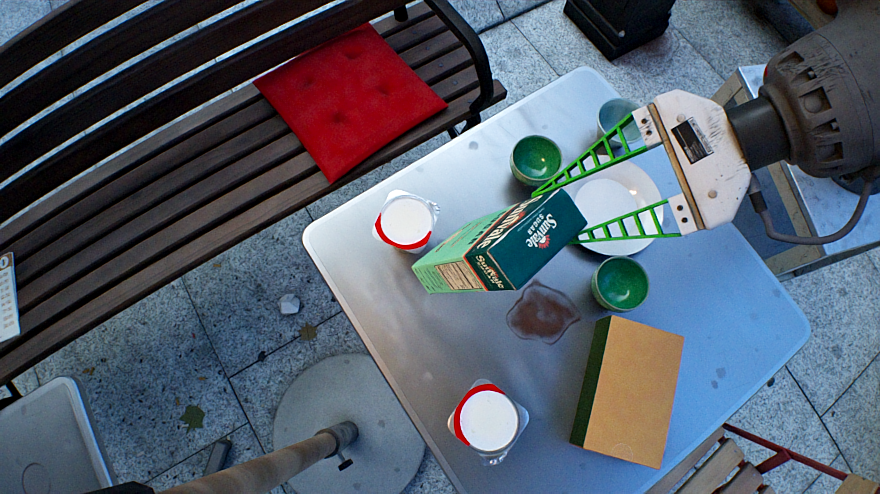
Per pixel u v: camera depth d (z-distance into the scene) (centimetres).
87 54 80.4
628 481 59.0
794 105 26.6
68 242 98.2
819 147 26.5
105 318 93.6
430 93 106.7
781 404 131.2
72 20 74.5
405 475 120.3
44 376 131.2
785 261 86.5
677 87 165.3
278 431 123.3
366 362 129.1
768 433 128.6
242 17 92.6
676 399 62.2
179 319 137.6
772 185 118.0
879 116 23.5
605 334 59.4
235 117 108.3
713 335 65.0
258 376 132.9
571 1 168.0
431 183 71.8
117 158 105.3
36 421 59.9
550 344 64.4
